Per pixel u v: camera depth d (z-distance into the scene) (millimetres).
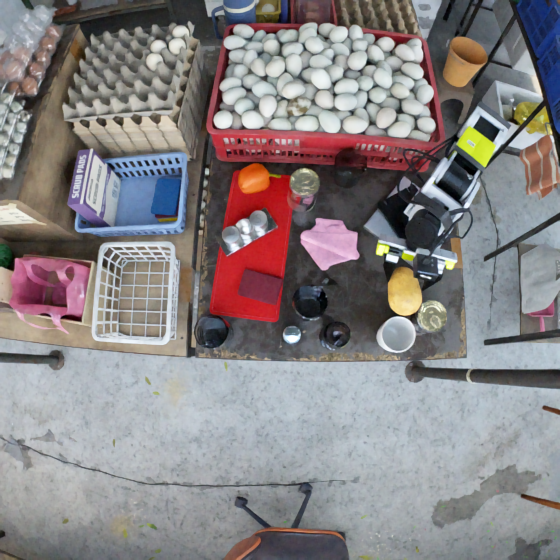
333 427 1706
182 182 913
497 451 1657
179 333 924
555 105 1217
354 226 991
